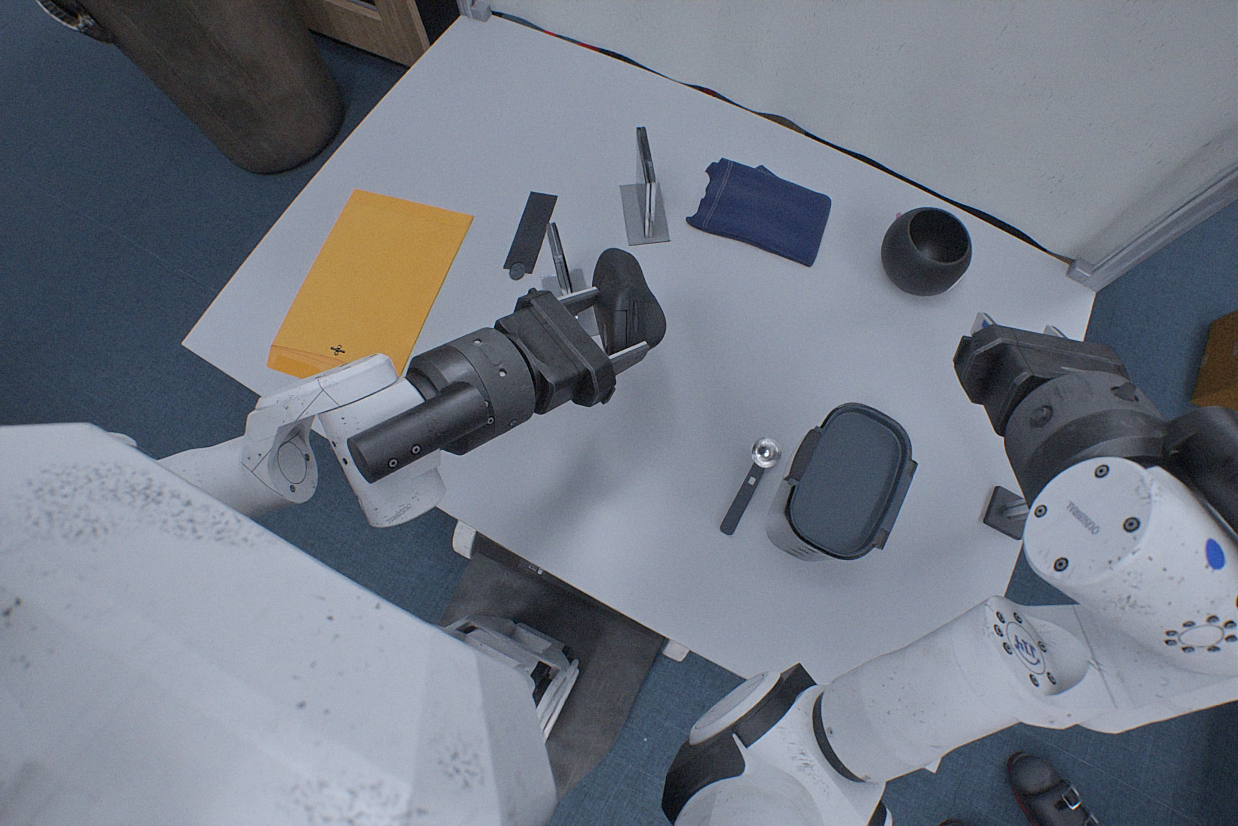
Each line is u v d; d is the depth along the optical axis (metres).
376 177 0.989
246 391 1.628
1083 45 0.671
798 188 0.956
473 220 0.961
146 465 0.198
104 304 1.713
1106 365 0.376
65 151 1.892
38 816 0.123
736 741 0.350
